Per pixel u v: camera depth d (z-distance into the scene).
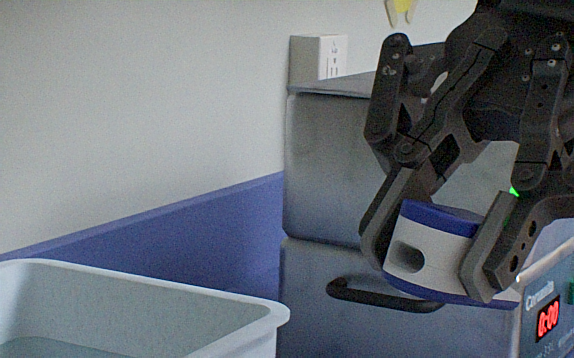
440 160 0.509
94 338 0.873
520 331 0.910
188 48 1.175
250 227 1.283
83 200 1.057
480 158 0.889
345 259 0.953
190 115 1.193
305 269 0.971
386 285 0.940
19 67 0.963
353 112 0.930
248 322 0.812
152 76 1.127
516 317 0.901
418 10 1.673
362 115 0.927
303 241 0.973
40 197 1.005
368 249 0.476
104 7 1.051
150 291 0.844
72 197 1.043
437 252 0.457
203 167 1.226
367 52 1.542
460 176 0.898
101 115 1.065
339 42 1.381
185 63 1.174
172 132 1.168
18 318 0.888
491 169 0.886
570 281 1.023
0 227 0.966
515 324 0.902
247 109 1.290
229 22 1.237
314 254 0.965
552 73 0.480
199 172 1.221
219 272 1.237
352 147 0.935
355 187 0.938
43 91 0.992
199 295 0.826
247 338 0.739
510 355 0.906
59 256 1.002
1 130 0.953
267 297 1.236
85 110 1.045
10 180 0.970
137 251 1.102
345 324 0.961
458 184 0.900
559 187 0.459
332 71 1.371
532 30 0.507
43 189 1.008
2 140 0.956
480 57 0.499
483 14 0.524
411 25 1.658
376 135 0.505
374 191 0.931
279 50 1.337
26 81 0.972
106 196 1.086
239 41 1.259
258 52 1.296
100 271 0.868
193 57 1.185
